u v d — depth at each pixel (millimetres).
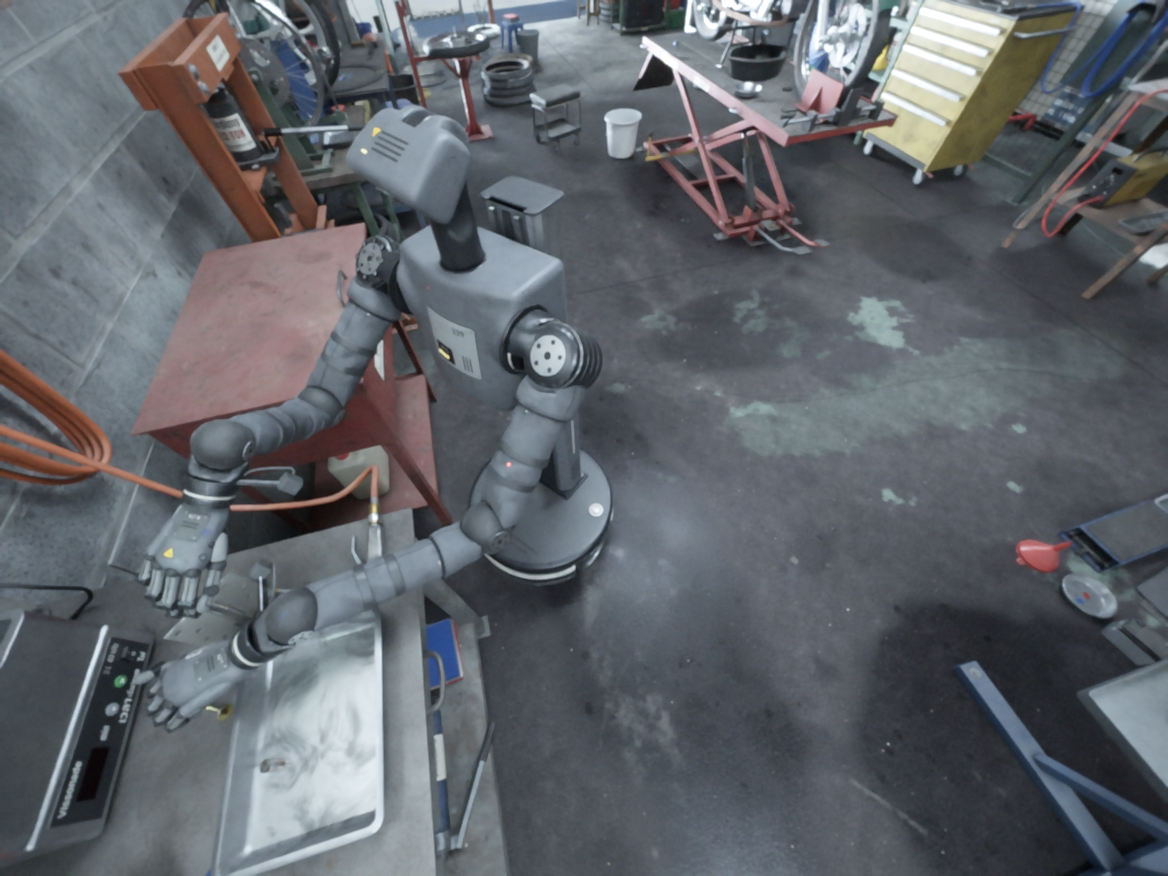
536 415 668
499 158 3750
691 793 1235
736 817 1201
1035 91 2718
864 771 1244
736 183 3280
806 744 1287
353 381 881
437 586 1042
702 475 1833
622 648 1463
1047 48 2516
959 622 1456
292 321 1159
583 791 1250
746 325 2359
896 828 1171
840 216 2941
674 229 2953
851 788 1224
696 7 2895
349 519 1572
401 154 518
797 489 1773
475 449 1972
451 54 3393
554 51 5508
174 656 715
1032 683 1346
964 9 2552
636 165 3539
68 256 1013
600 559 1645
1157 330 2182
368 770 611
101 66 1268
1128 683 910
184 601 570
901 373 2104
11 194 919
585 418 2043
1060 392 1989
